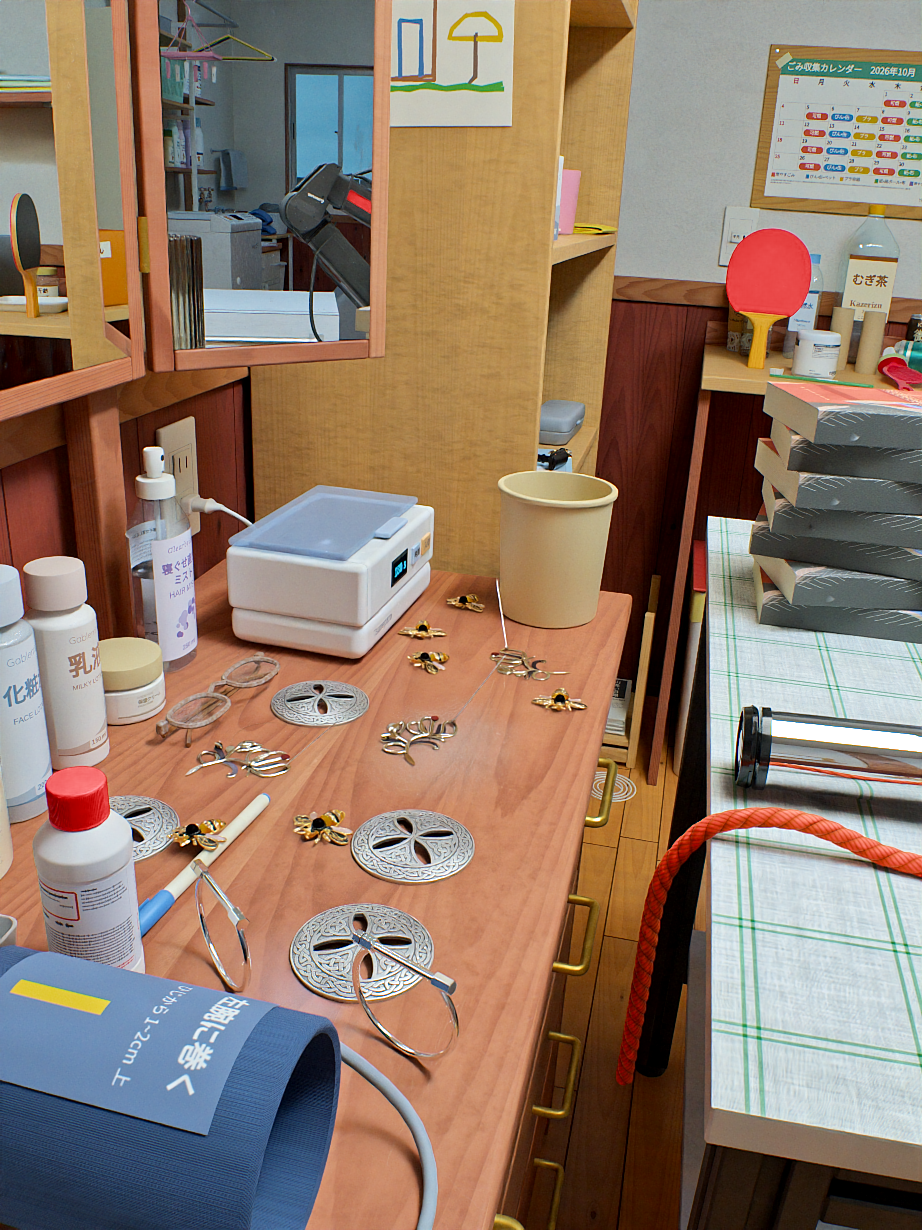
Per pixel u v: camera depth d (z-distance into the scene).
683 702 2.118
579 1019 1.521
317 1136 0.407
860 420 0.778
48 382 0.673
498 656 0.890
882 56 1.919
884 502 0.806
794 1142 0.395
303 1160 0.403
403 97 0.956
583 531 0.916
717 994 0.456
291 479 1.134
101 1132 0.332
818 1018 0.444
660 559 2.404
